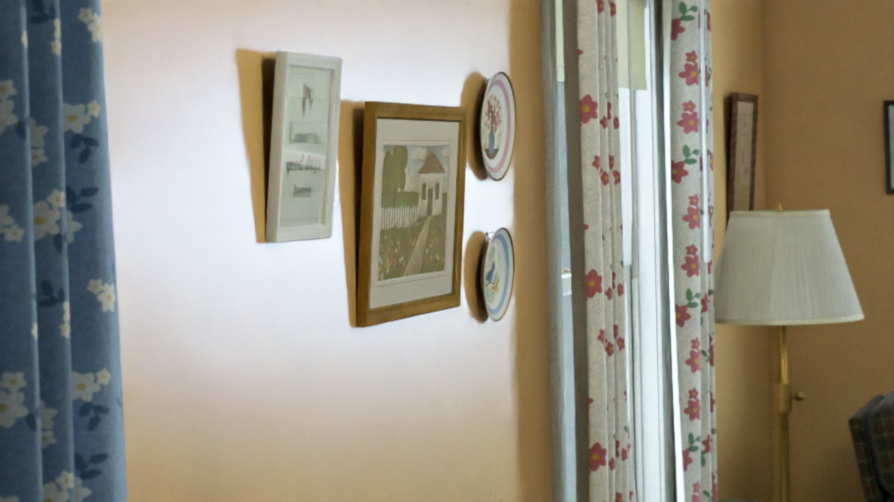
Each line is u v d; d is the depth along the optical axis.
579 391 4.014
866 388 6.202
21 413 1.802
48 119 1.853
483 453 3.655
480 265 3.653
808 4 6.208
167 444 2.504
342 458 3.033
